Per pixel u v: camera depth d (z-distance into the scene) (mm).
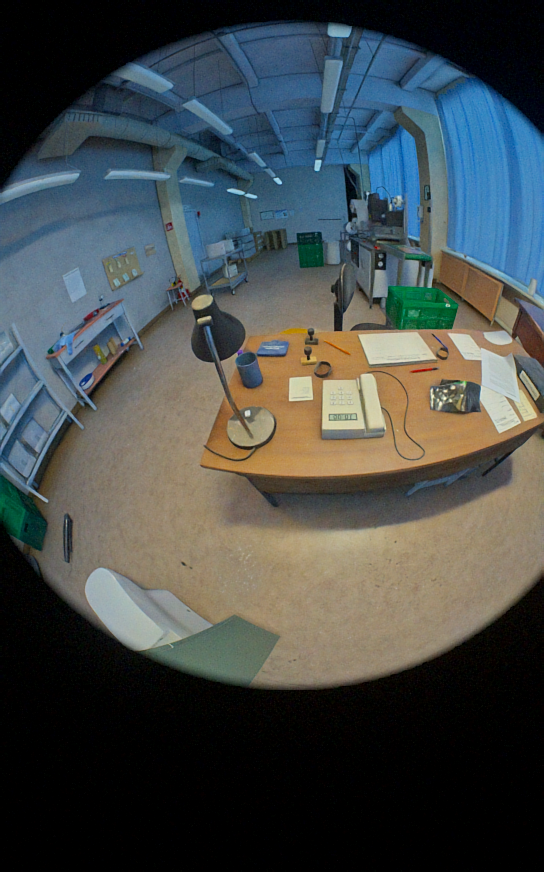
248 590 543
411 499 856
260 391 691
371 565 604
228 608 431
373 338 848
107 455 1194
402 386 626
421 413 528
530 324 866
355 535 768
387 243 2245
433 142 1708
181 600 414
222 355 385
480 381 564
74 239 1355
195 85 971
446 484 841
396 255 1736
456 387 515
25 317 839
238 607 444
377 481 572
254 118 2888
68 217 1108
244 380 692
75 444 1226
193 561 655
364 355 779
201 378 1942
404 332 876
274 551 743
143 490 999
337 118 3043
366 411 516
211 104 1583
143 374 2105
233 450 518
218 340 372
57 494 699
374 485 601
